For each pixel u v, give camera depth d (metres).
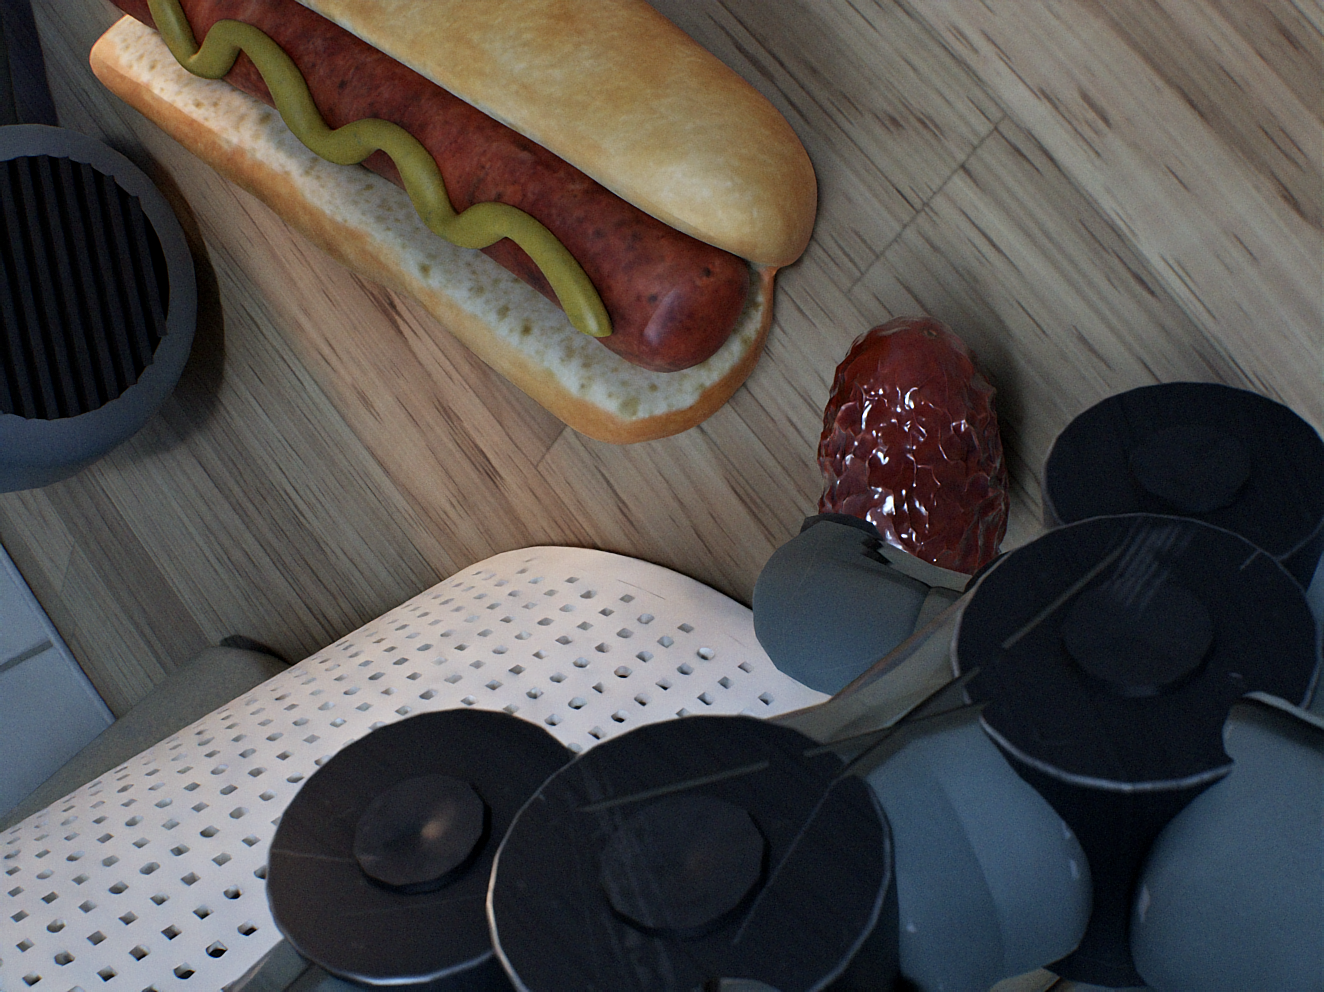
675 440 0.257
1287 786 0.054
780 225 0.188
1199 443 0.072
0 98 0.326
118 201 0.303
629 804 0.062
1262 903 0.054
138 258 0.307
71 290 0.295
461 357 0.286
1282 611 0.062
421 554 0.322
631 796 0.062
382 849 0.063
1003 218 0.198
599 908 0.058
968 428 0.194
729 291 0.191
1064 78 0.183
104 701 0.493
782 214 0.188
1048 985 0.090
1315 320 0.174
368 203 0.219
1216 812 0.056
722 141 0.183
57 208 0.293
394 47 0.199
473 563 0.311
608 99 0.187
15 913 0.185
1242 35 0.165
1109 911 0.063
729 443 0.249
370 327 0.302
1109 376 0.197
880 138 0.206
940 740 0.061
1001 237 0.200
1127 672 0.061
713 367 0.207
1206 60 0.169
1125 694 0.060
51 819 0.215
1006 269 0.201
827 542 0.129
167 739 0.245
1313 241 0.170
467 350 0.284
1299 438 0.071
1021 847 0.060
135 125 0.333
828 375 0.230
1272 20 0.161
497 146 0.200
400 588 0.333
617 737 0.065
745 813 0.060
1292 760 0.055
